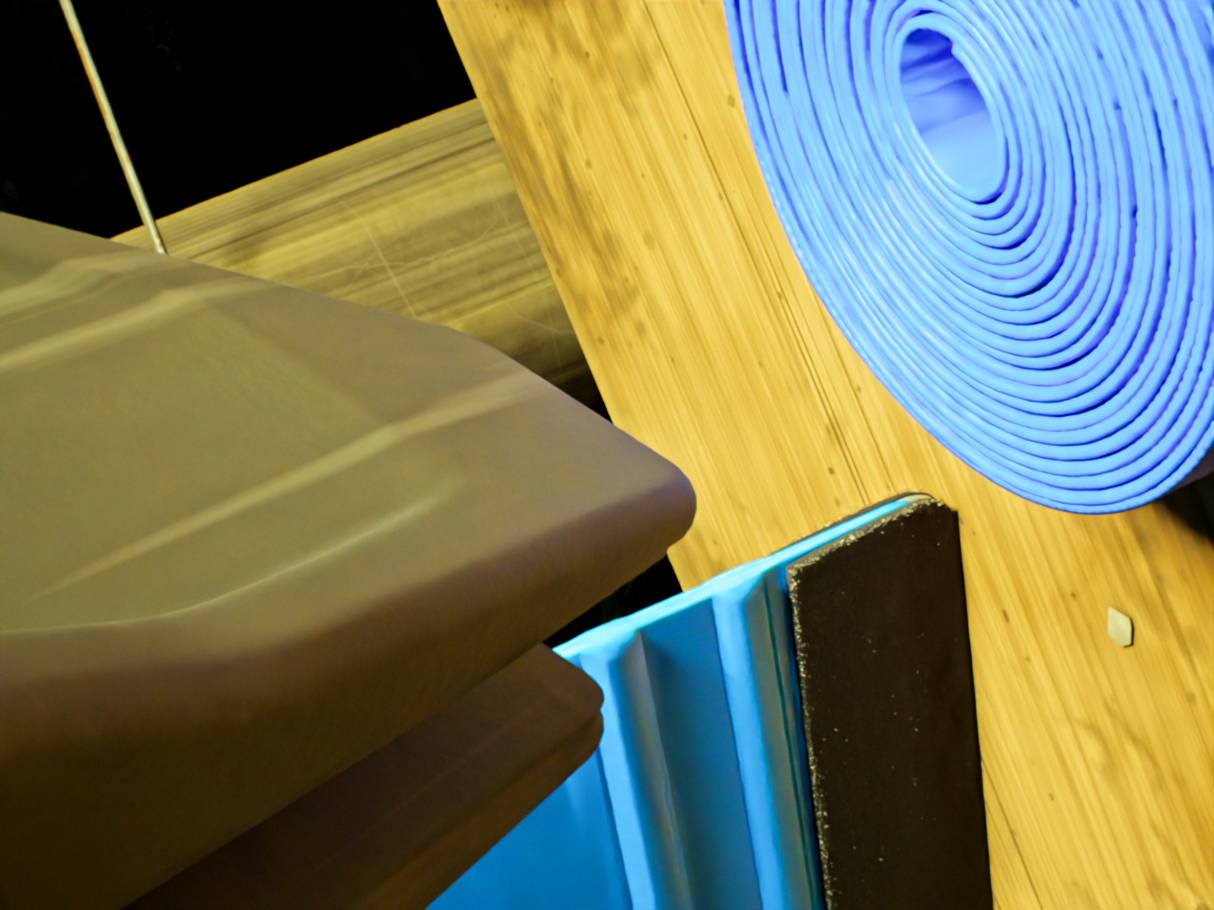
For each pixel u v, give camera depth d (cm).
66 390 7.2
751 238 27.8
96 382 7.3
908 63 18.4
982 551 25.5
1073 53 16.1
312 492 7.2
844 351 26.7
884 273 19.9
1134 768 24.2
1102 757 24.8
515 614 7.2
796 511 29.6
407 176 47.9
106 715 5.3
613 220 31.4
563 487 7.8
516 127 33.3
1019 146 17.3
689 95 27.8
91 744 5.3
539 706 8.7
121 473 6.9
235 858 7.6
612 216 31.4
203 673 5.8
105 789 5.4
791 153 20.6
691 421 31.6
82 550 6.5
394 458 7.5
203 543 6.7
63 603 6.2
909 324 19.9
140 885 5.9
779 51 20.2
